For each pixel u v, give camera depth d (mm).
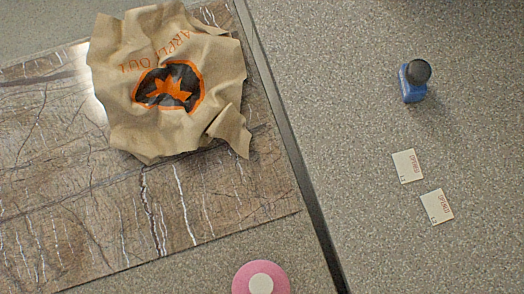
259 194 1367
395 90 1390
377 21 1418
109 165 1379
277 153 1383
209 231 1353
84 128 1394
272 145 1386
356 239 1333
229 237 1354
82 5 2403
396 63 1401
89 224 1357
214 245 1351
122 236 1352
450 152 1365
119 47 1420
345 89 1391
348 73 1397
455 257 1326
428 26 1416
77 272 1339
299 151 1382
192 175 1375
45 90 1409
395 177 1356
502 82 1393
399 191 1351
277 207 1362
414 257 1326
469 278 1318
